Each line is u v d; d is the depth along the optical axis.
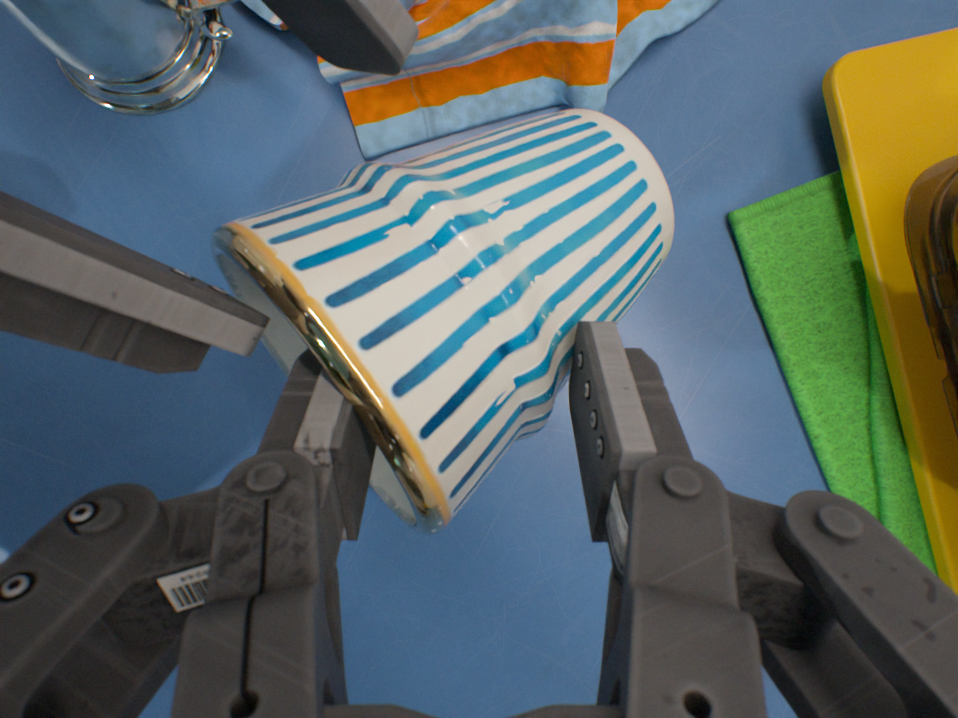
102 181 0.308
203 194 0.310
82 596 0.064
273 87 0.312
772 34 0.324
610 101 0.320
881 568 0.070
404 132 0.309
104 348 0.076
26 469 0.305
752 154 0.323
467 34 0.275
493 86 0.310
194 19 0.283
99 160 0.308
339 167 0.313
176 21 0.277
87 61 0.267
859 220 0.300
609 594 0.089
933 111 0.299
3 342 0.305
